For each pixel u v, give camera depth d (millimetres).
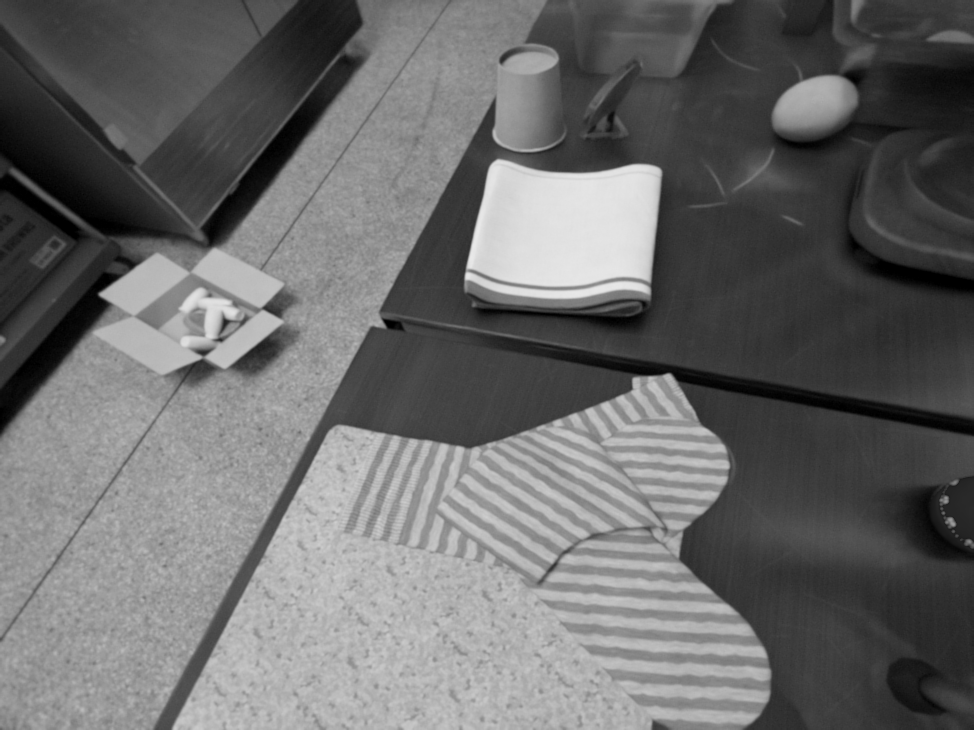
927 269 425
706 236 476
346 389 422
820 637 314
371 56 2249
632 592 327
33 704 1108
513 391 411
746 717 296
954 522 313
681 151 534
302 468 390
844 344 412
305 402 1427
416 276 475
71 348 1572
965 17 520
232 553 1237
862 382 395
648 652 310
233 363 1502
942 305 424
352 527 359
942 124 513
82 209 1618
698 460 364
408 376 424
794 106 485
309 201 1822
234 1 1446
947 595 321
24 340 1388
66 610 1198
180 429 1411
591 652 312
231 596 349
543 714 301
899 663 303
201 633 1155
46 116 1206
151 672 1123
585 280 440
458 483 355
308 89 1885
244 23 1498
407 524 356
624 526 329
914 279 438
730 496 359
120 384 1496
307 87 1882
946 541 336
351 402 415
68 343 1582
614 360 432
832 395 394
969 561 330
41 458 1395
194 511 1294
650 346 423
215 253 1562
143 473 1354
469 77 2125
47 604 1207
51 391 1500
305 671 320
